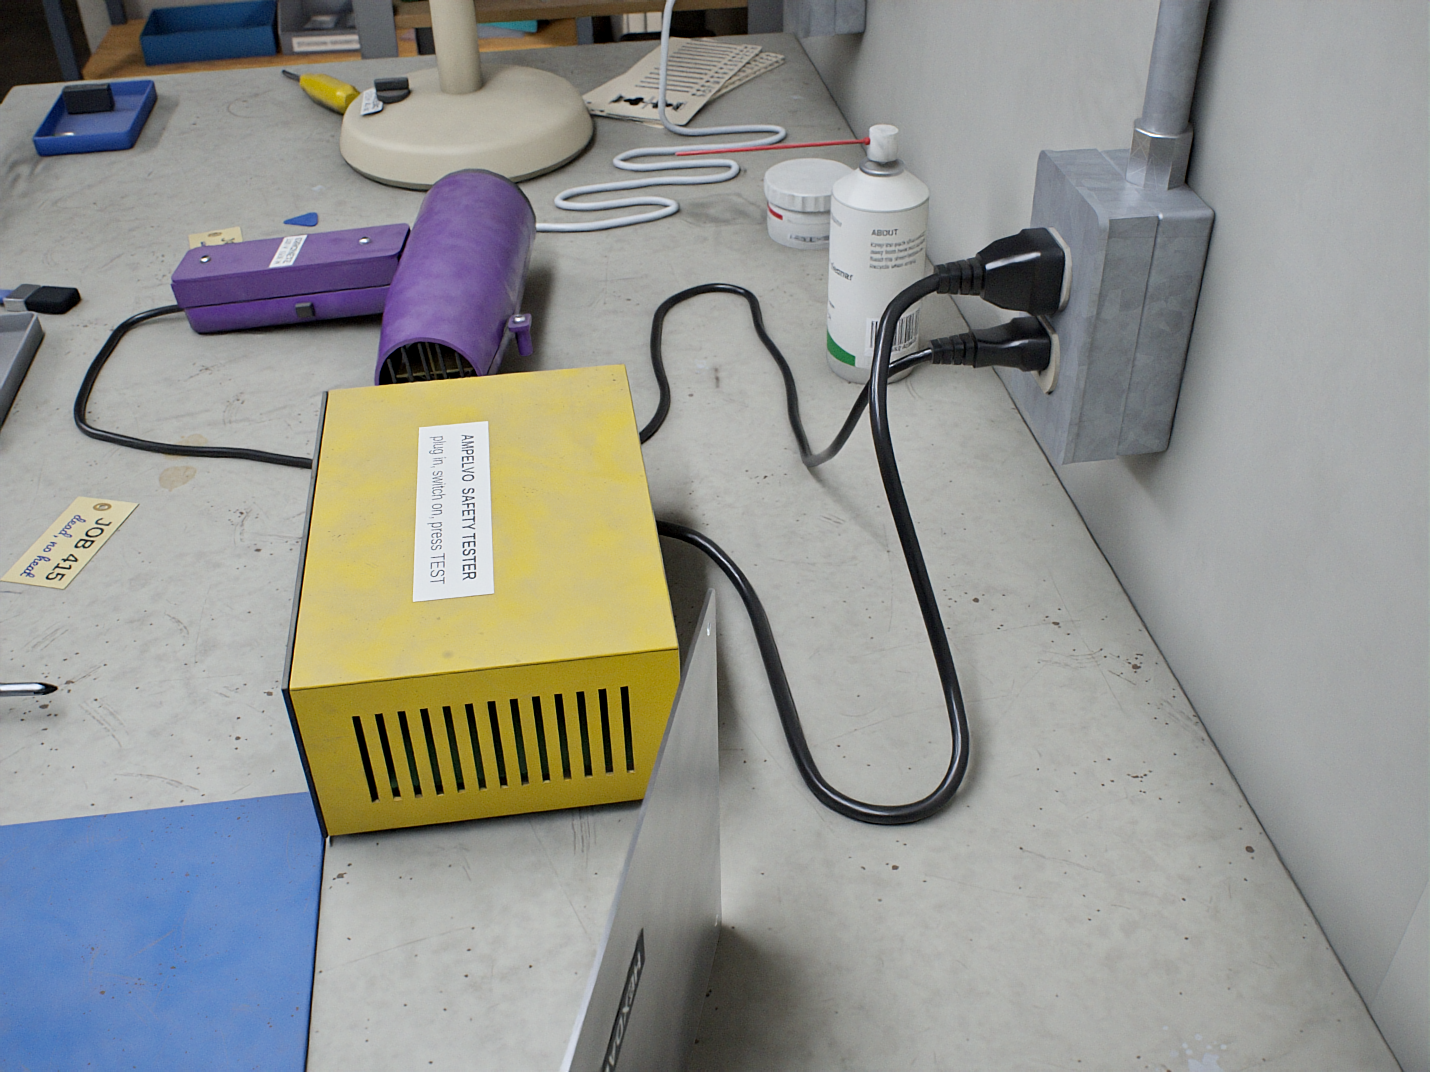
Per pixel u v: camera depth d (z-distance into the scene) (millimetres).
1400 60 413
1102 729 590
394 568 546
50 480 745
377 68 1248
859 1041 475
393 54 1320
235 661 631
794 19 1062
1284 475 507
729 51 1247
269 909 518
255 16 3474
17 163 1092
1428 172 406
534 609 526
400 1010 487
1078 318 561
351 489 588
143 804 563
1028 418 777
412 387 652
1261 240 506
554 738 527
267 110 1171
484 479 592
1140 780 567
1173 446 597
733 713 601
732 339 854
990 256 569
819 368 826
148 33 3336
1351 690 476
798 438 759
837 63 1150
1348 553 470
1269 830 544
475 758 558
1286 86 478
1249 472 533
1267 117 493
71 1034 476
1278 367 504
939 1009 485
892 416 784
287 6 3382
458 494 584
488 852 542
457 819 544
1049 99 697
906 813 547
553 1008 487
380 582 539
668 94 1168
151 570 683
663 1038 410
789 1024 481
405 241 853
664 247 955
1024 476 737
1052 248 562
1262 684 539
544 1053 473
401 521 570
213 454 758
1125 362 571
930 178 918
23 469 754
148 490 737
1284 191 487
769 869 534
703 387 811
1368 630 462
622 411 633
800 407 793
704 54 1242
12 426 788
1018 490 727
